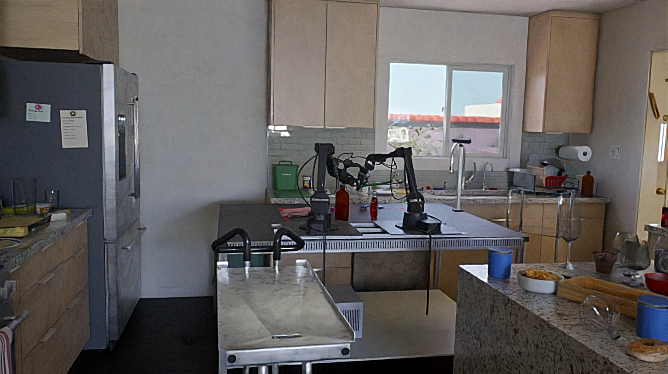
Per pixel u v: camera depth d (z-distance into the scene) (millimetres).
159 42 4271
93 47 3414
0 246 2198
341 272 4128
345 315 3122
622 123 4344
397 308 3679
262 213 3440
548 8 4462
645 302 1424
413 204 2934
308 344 1334
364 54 4253
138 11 4217
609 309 1637
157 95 4314
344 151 4639
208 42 4340
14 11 3077
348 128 4625
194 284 4540
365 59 4259
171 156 4387
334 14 4174
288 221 3182
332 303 1632
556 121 4625
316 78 4204
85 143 3234
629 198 4242
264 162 4532
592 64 4627
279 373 3189
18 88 3133
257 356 1305
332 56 4208
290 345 1325
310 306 1631
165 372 3164
